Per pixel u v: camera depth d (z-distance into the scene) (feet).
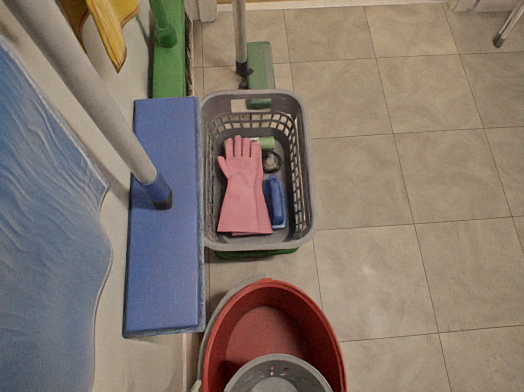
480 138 4.107
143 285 1.592
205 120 3.578
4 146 0.522
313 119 4.165
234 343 3.329
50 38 0.741
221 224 3.403
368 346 3.347
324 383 2.395
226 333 3.063
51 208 0.629
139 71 2.134
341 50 4.506
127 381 1.590
